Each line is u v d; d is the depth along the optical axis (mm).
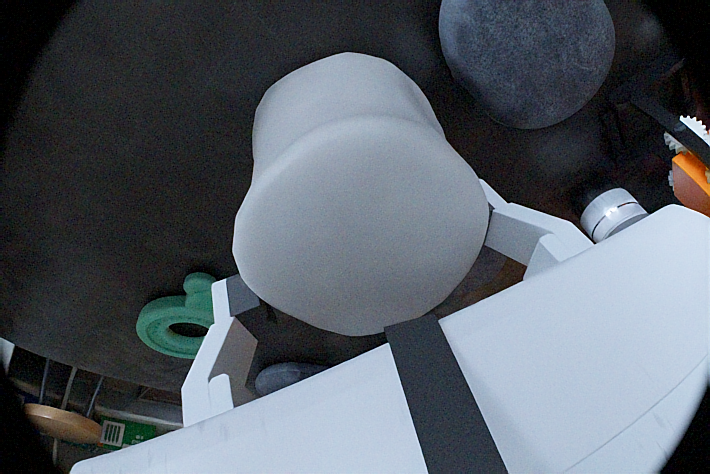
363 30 112
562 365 65
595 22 98
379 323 113
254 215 73
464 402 60
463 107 140
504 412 61
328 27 110
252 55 113
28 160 122
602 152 168
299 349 277
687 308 67
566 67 110
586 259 80
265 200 71
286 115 92
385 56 120
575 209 186
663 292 70
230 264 189
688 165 112
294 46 113
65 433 979
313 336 264
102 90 110
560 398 61
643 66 132
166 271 185
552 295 75
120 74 108
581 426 57
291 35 110
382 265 90
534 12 95
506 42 102
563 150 164
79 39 96
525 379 65
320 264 86
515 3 93
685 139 109
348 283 94
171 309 194
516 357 68
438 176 72
